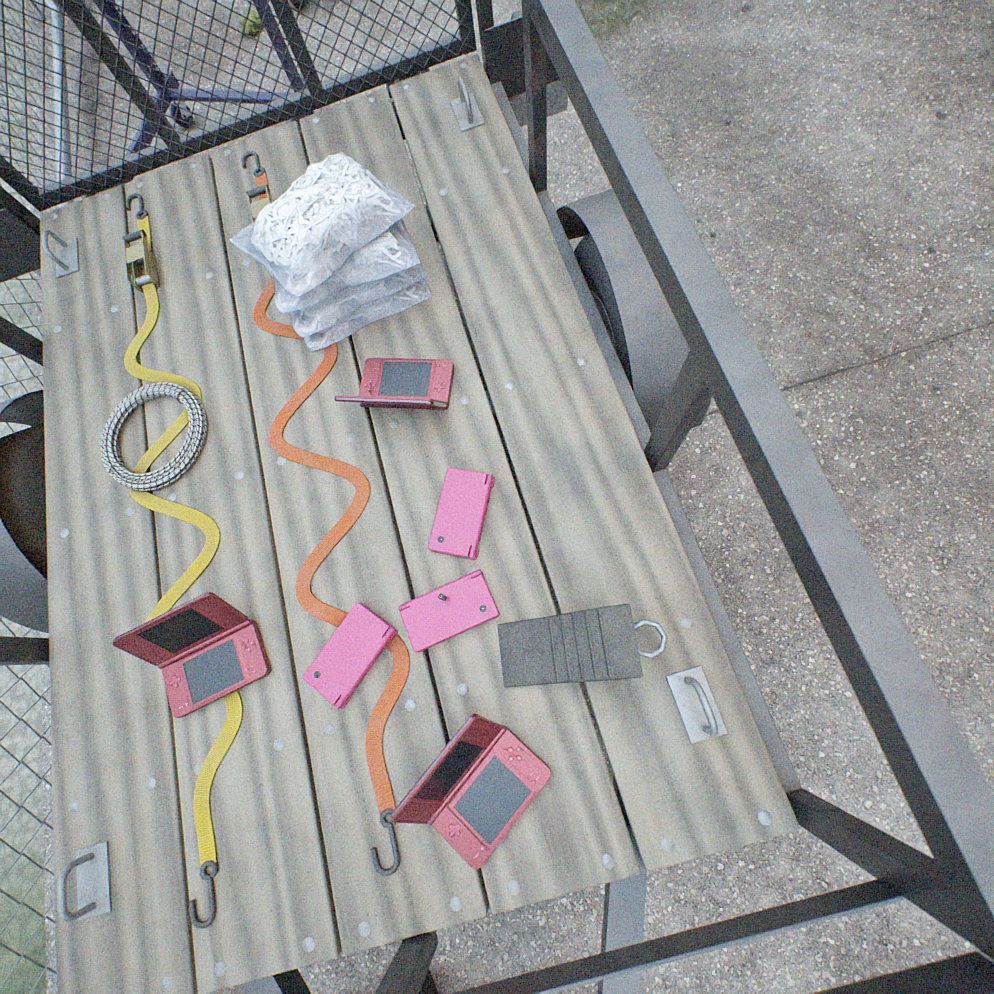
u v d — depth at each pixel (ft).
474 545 2.359
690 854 1.974
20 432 3.112
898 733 1.221
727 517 3.585
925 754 1.187
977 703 3.087
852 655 1.308
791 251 4.071
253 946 2.098
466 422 2.602
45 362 3.102
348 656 2.293
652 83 4.730
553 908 3.106
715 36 4.777
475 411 2.612
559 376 2.599
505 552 2.393
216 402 2.849
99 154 5.534
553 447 2.500
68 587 2.665
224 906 2.153
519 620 2.301
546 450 2.501
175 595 2.558
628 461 2.429
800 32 4.650
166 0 6.111
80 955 2.180
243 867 2.184
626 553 2.315
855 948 2.858
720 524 3.579
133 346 3.027
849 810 3.032
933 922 2.841
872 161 4.188
